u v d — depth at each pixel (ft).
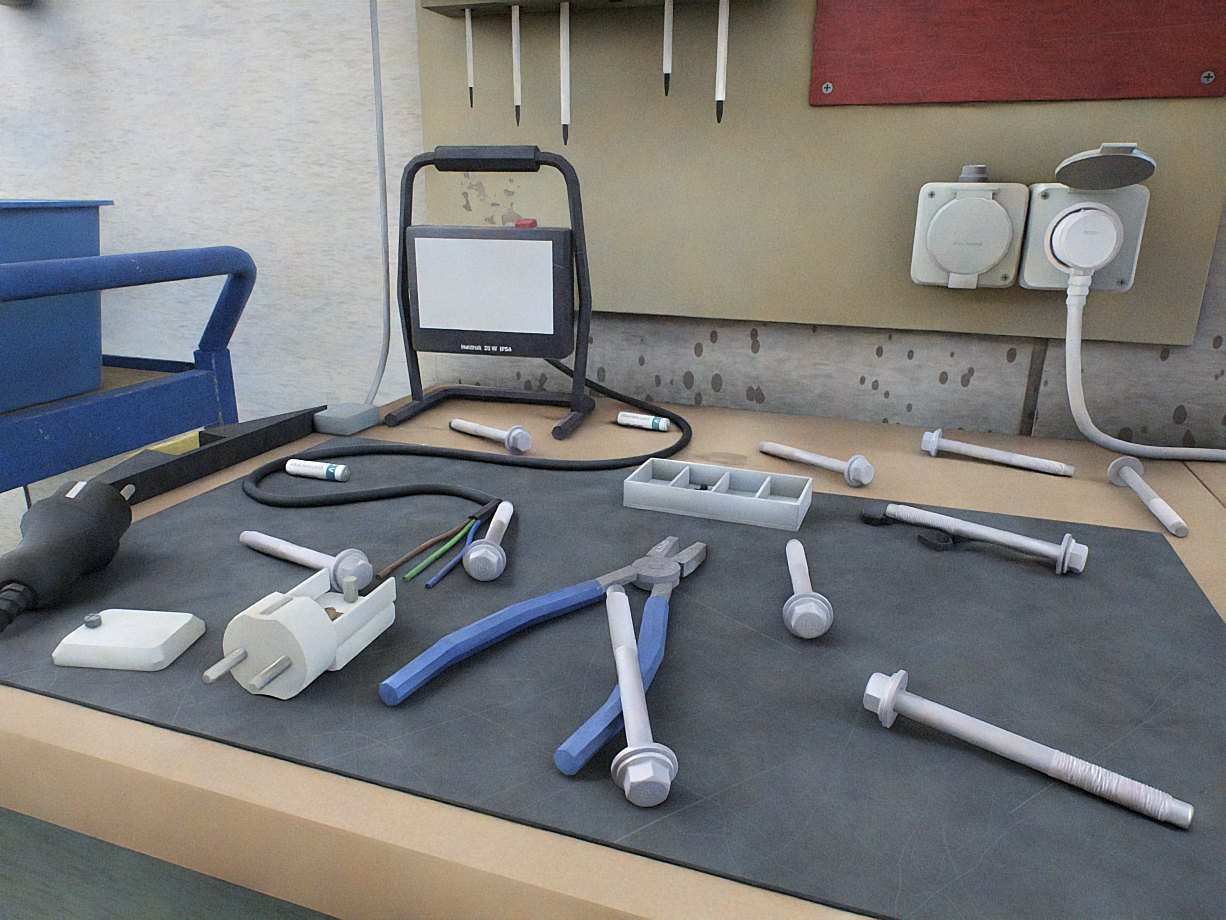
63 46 2.884
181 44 2.728
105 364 2.953
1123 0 1.839
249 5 2.609
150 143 2.878
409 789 0.887
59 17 2.855
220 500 1.685
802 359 2.355
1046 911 0.741
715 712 1.018
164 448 1.867
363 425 2.196
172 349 3.107
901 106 2.051
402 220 2.209
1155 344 2.062
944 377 2.245
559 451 2.042
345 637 1.089
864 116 2.084
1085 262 1.782
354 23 2.512
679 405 2.482
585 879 0.782
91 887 1.092
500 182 2.446
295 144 2.694
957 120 2.020
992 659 1.138
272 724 0.988
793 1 2.064
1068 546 1.361
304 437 2.137
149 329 3.116
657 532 1.547
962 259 1.916
